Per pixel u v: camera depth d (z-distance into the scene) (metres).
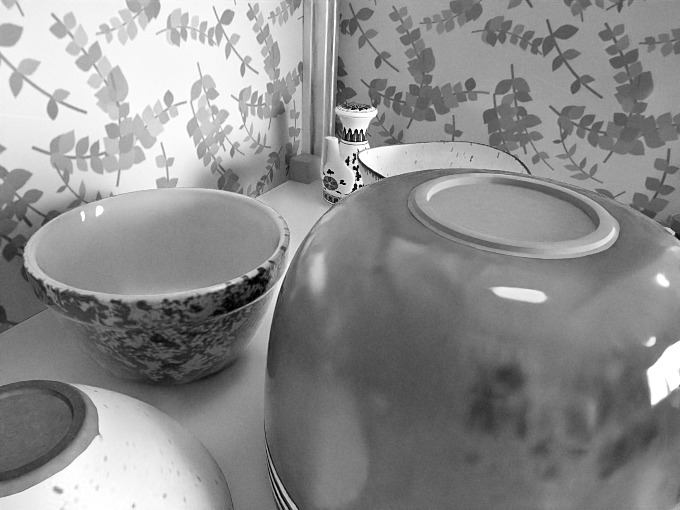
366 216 0.299
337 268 0.274
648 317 0.235
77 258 0.477
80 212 0.481
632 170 0.714
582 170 0.742
